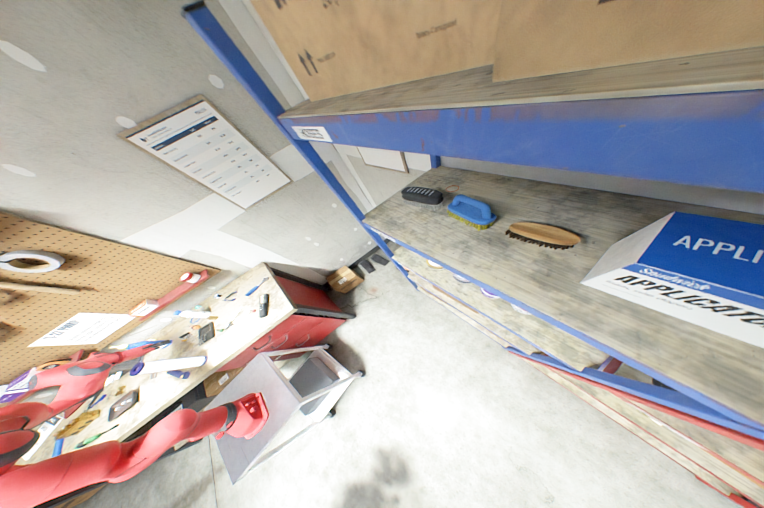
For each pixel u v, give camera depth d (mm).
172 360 868
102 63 565
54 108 566
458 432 1131
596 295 320
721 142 72
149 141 705
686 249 229
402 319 1646
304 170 1124
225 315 1137
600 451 943
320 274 1887
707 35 72
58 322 889
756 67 63
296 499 1165
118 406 955
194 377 936
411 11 148
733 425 241
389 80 207
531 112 101
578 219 412
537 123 103
